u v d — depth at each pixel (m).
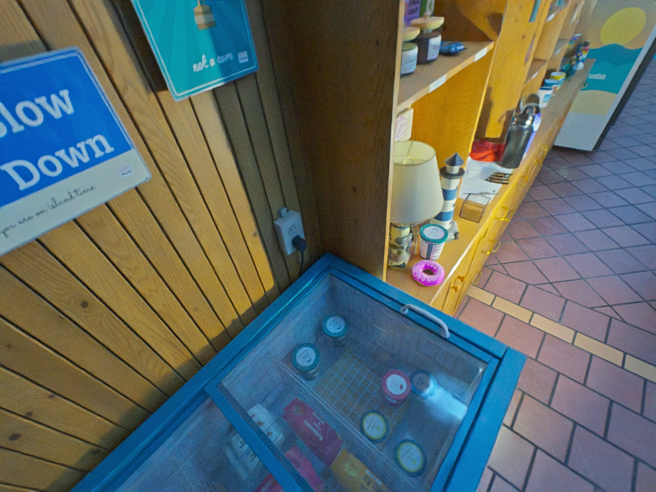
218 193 0.658
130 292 0.592
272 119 0.691
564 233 2.106
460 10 0.889
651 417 1.272
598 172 2.567
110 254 0.535
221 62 0.528
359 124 0.651
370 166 0.699
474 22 0.883
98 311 0.559
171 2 0.438
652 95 3.517
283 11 0.606
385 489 0.702
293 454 0.818
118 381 0.652
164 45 0.451
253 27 0.571
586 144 2.729
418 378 0.883
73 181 0.434
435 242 0.956
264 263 0.874
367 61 0.555
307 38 0.613
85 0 0.388
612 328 1.570
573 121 2.697
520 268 1.931
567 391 1.384
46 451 0.589
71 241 0.481
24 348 0.490
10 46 0.355
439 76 0.697
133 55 0.448
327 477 0.806
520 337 1.599
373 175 0.709
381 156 0.661
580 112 2.629
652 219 2.093
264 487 0.767
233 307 0.856
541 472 1.188
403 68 0.706
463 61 0.763
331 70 0.619
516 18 1.258
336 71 0.612
